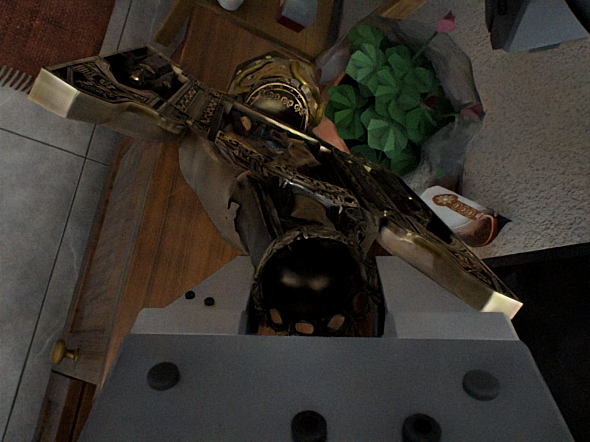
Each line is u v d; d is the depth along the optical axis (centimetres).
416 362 9.7
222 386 9.5
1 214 95.0
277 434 8.5
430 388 9.1
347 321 13.2
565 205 66.6
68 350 67.0
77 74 17.7
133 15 115.2
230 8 106.0
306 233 12.1
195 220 56.6
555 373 38.6
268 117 32.3
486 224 68.0
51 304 96.5
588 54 70.0
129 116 19.3
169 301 53.5
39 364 93.8
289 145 28.0
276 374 9.7
